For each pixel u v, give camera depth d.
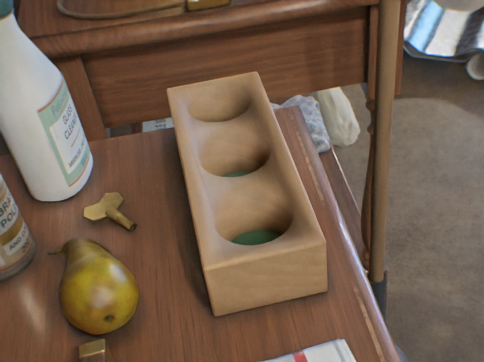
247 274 0.516
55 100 0.616
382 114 0.925
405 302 1.517
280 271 0.522
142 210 0.649
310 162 0.687
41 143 0.619
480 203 1.730
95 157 0.718
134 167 0.700
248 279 0.520
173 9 0.912
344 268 0.571
